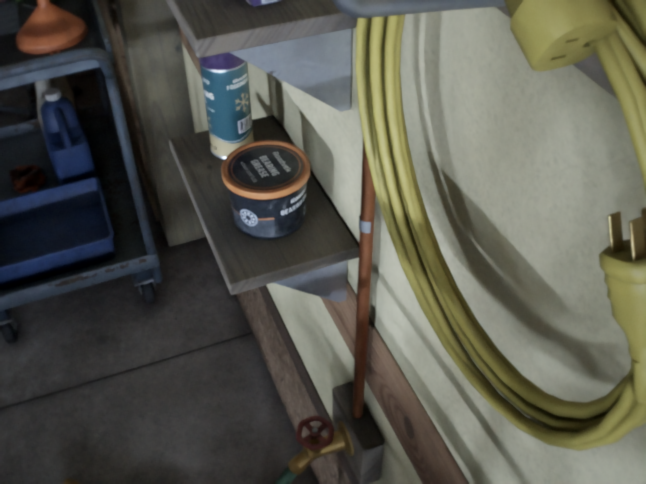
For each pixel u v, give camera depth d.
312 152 0.964
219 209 0.928
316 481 1.657
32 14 1.473
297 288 0.937
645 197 0.380
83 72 3.069
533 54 0.272
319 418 1.043
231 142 0.988
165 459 1.698
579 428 0.396
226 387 1.859
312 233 0.893
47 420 1.774
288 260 0.858
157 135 1.965
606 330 0.447
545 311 0.513
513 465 0.630
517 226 0.519
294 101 0.979
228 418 1.788
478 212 0.570
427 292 0.554
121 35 1.852
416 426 0.853
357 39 0.516
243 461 1.696
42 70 1.426
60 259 1.851
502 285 0.565
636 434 0.441
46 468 1.671
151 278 1.968
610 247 0.277
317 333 1.230
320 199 0.942
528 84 0.456
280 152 0.882
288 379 1.639
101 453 1.706
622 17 0.275
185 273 2.170
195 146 1.034
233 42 0.623
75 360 1.920
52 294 1.831
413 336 0.788
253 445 1.730
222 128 0.972
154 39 1.772
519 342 0.562
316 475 1.647
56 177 2.080
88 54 1.335
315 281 0.942
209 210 0.927
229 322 2.025
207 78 0.923
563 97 0.425
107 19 2.105
